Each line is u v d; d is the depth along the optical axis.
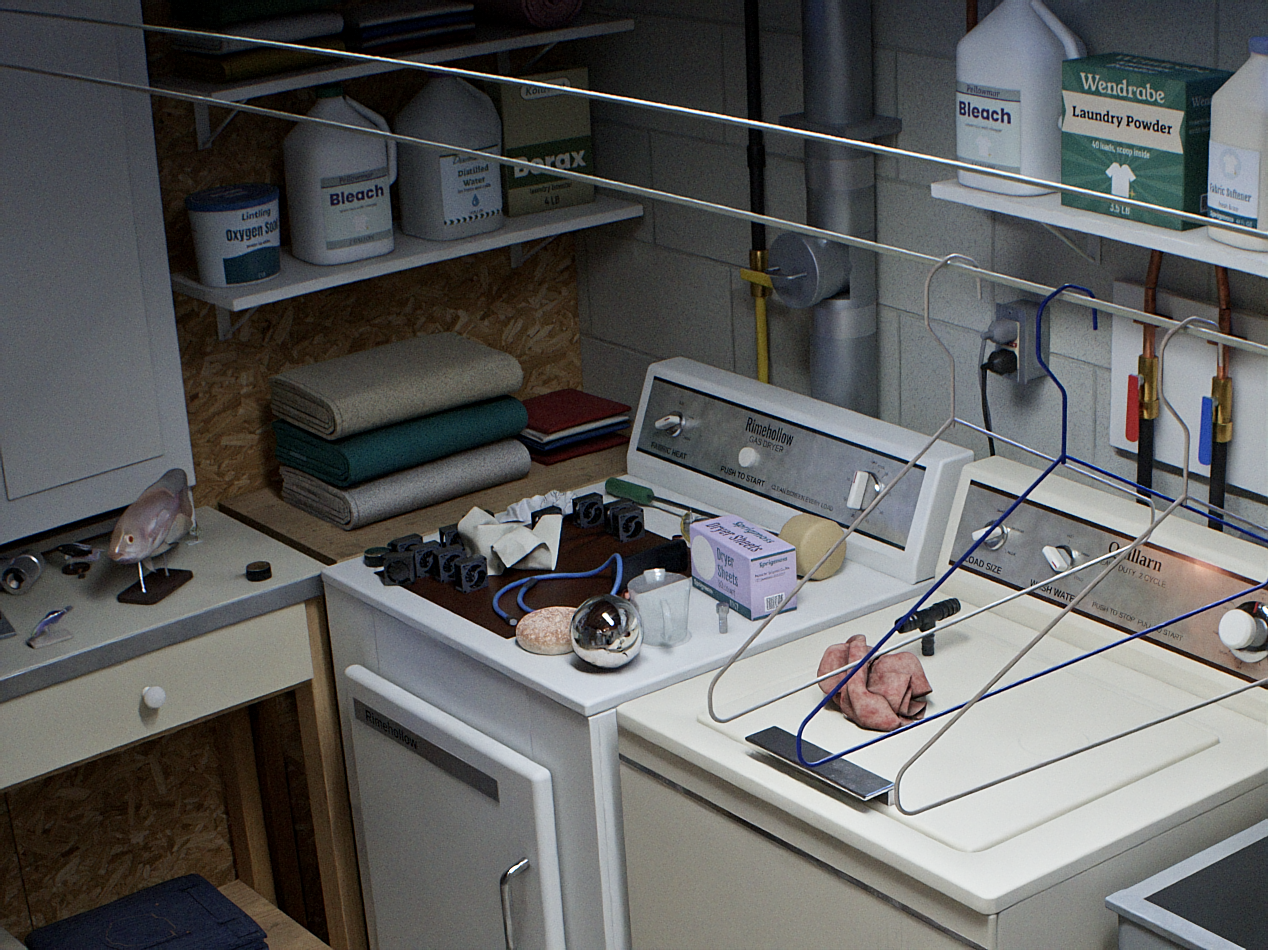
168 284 3.424
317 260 3.541
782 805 2.788
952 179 3.043
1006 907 2.577
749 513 3.567
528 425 3.874
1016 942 2.613
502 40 3.519
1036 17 2.866
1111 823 2.695
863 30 3.246
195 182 3.534
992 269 3.304
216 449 3.754
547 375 4.140
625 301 4.013
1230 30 2.814
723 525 3.292
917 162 3.338
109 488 3.495
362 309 3.833
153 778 3.916
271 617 3.471
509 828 3.222
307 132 3.462
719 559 3.254
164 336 3.455
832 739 2.899
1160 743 2.871
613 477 3.822
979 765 2.828
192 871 4.041
